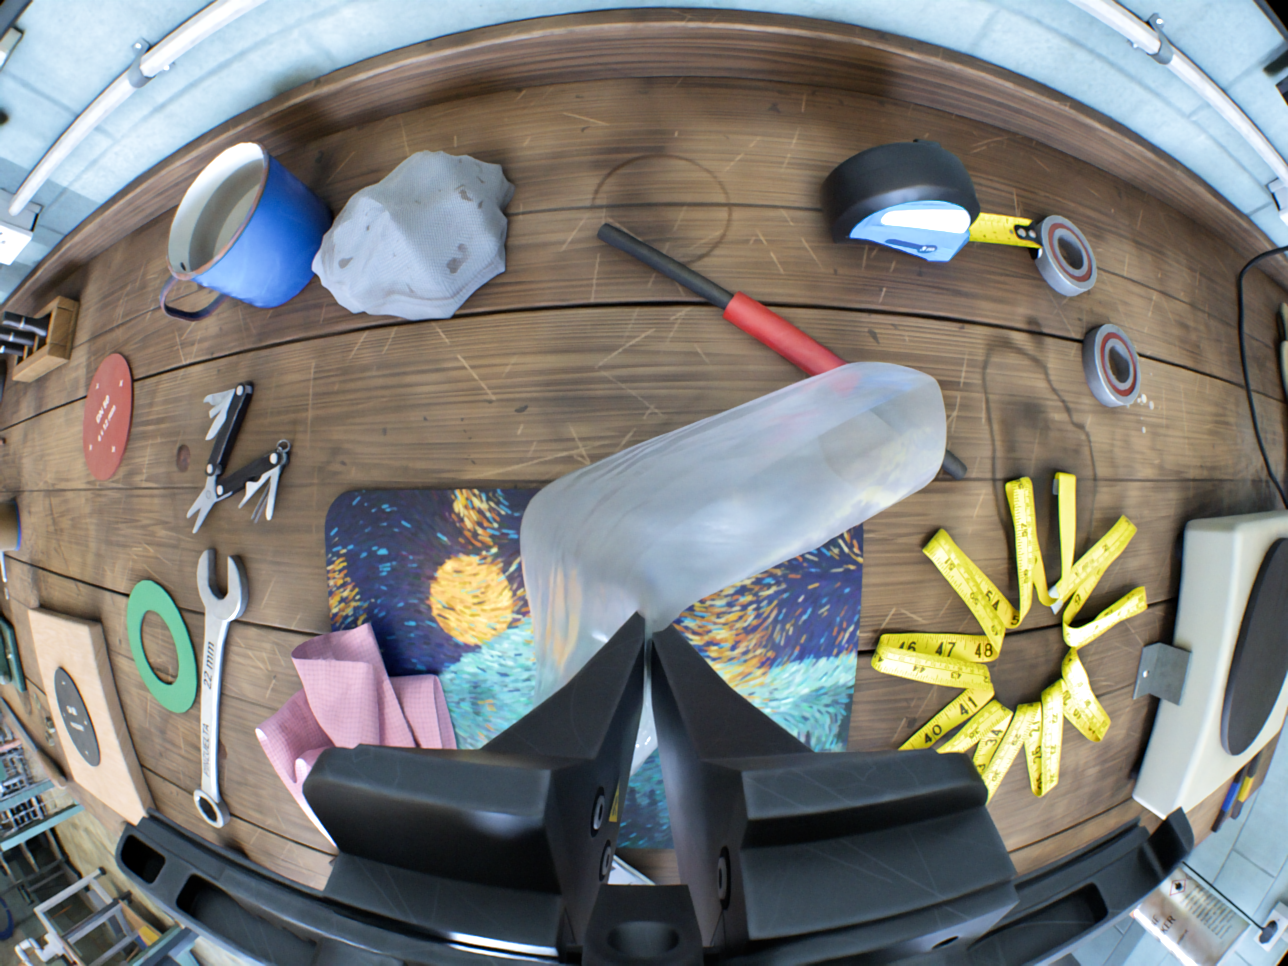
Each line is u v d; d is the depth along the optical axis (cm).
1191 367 23.2
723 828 5.3
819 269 25.2
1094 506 24.0
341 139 27.0
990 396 24.6
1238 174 13.6
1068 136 21.7
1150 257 23.3
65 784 29.4
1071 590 23.8
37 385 30.1
